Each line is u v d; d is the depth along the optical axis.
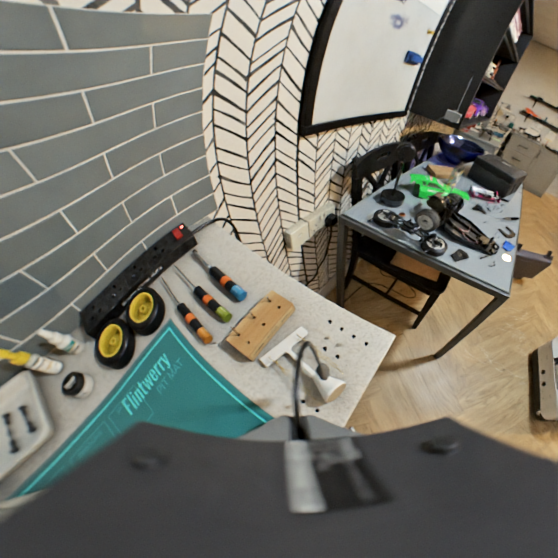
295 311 0.316
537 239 2.618
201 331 0.207
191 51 0.118
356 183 0.815
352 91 0.572
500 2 0.578
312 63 0.375
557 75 2.766
